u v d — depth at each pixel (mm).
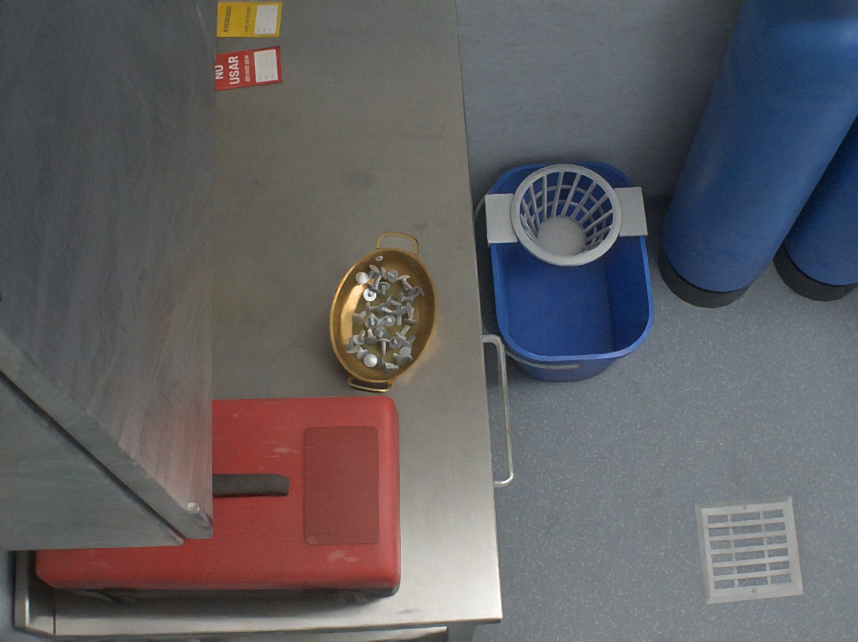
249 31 1724
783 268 2517
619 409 2460
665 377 2481
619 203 2321
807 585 2329
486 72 2082
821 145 1846
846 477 2403
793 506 2385
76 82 624
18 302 516
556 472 2417
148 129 800
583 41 2003
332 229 1617
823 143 1841
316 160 1652
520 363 2421
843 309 2527
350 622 1442
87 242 636
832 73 1636
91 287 640
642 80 2130
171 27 891
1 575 1334
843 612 2309
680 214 2274
